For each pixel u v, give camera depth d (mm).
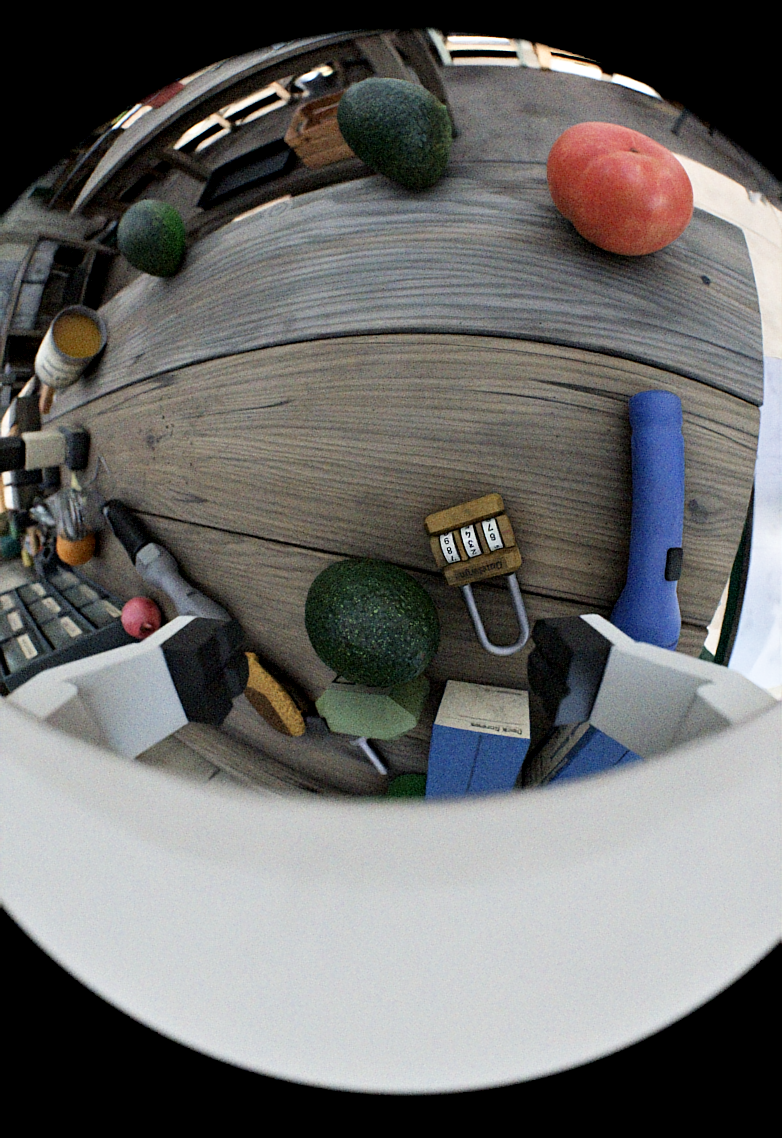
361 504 207
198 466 244
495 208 123
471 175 116
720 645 307
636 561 143
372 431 192
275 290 179
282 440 212
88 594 356
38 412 368
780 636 244
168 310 211
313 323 181
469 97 425
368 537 212
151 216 123
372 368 180
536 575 186
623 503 159
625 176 52
